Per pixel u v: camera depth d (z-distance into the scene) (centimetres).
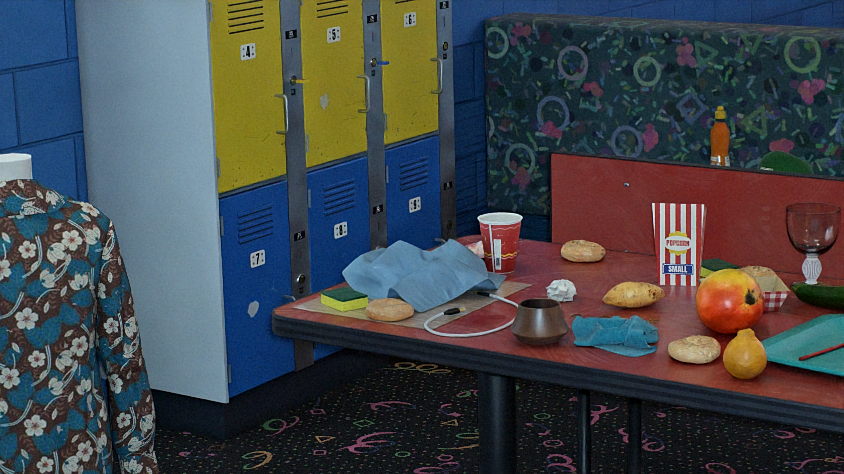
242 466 479.9
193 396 499.8
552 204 437.2
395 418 514.2
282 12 495.8
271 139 497.5
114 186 499.8
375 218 543.2
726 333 325.4
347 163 528.1
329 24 513.7
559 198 435.8
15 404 415.0
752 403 294.5
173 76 479.9
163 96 483.2
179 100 480.5
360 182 534.5
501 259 371.8
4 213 409.3
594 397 527.9
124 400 432.2
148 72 484.4
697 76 623.7
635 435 441.5
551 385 539.5
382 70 538.0
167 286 496.6
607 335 320.8
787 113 608.5
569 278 367.8
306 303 353.7
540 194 667.8
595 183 429.6
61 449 421.1
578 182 432.0
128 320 427.6
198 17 471.1
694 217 356.0
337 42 517.7
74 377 419.7
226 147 482.0
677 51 625.8
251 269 496.4
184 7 473.0
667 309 344.1
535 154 665.5
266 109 494.3
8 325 411.2
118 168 497.6
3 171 411.2
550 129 659.8
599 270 373.4
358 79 528.1
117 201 500.3
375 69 534.9
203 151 479.6
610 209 428.8
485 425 366.4
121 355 428.1
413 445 492.4
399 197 552.2
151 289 500.2
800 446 484.5
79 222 418.3
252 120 489.8
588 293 356.4
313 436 501.2
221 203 482.8
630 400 440.1
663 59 629.4
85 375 421.8
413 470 474.1
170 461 484.9
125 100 491.0
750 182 407.7
